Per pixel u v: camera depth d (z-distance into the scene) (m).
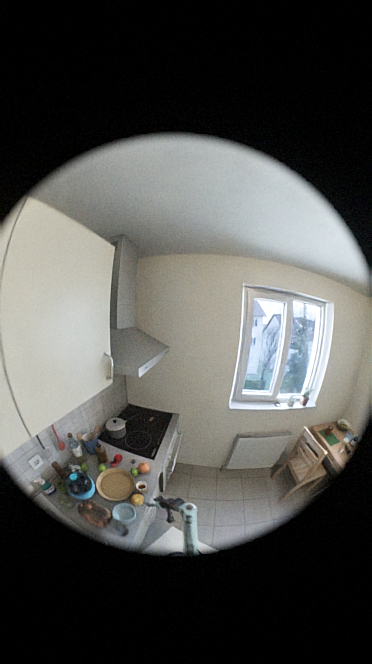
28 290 0.237
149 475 0.647
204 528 0.573
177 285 1.155
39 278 0.262
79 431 0.751
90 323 0.518
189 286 1.134
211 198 0.415
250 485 1.009
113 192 0.359
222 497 0.930
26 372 0.252
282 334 1.100
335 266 0.536
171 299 1.188
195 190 0.376
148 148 0.157
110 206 0.453
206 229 0.689
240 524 0.536
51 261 0.285
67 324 0.402
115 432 0.913
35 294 0.262
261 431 1.184
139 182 0.325
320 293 0.830
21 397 0.226
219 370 1.193
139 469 0.643
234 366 1.157
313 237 0.412
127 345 0.772
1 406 0.157
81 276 0.426
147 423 1.168
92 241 0.427
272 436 1.083
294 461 0.850
